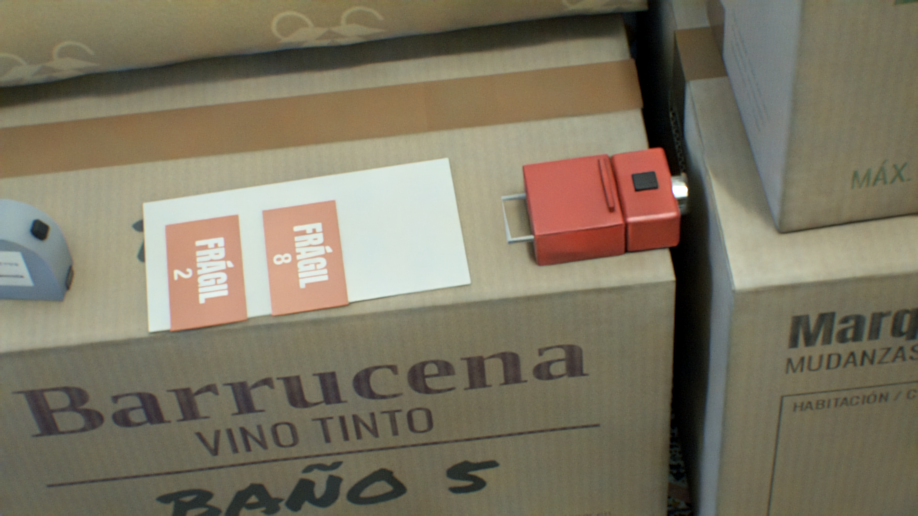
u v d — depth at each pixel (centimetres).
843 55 105.5
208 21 129.2
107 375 125.6
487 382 129.9
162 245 127.0
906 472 134.4
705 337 130.8
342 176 129.6
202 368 125.8
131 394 127.5
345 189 128.9
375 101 133.9
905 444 131.4
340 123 132.8
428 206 127.4
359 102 133.9
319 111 133.7
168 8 128.3
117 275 126.0
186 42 130.6
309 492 139.0
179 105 135.2
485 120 132.1
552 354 128.0
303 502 140.0
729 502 135.5
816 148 111.6
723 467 131.7
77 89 136.9
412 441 135.1
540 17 132.8
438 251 125.0
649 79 148.9
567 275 123.3
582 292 122.8
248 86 135.9
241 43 131.3
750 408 126.0
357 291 123.4
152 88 136.4
